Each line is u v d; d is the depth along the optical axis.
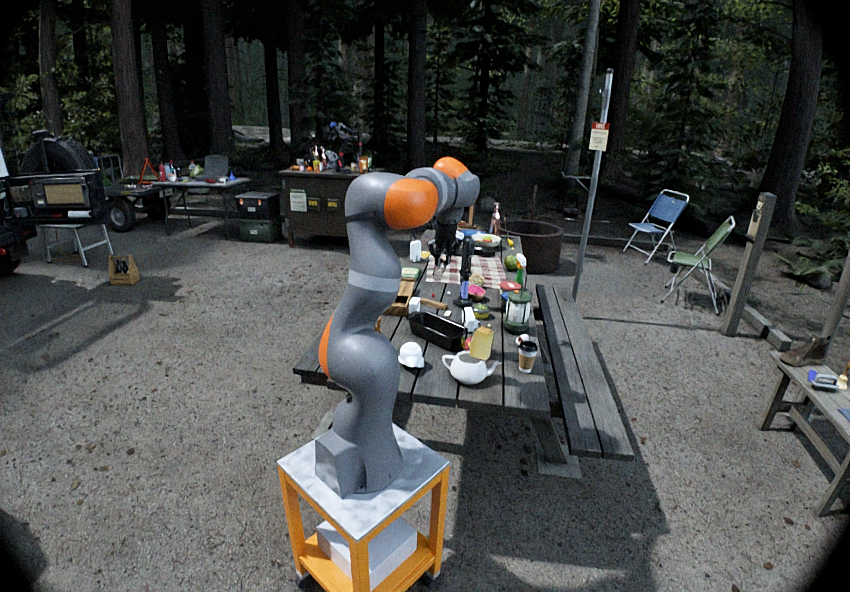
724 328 3.491
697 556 1.609
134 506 1.753
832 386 1.907
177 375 2.722
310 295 4.016
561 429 2.372
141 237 5.711
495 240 3.048
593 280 4.646
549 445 2.096
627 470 2.083
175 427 2.258
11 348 2.878
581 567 1.595
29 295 3.788
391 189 0.982
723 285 4.351
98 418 2.272
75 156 3.549
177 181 5.559
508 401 1.377
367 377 1.041
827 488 1.867
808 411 2.237
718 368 2.996
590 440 1.659
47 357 2.809
